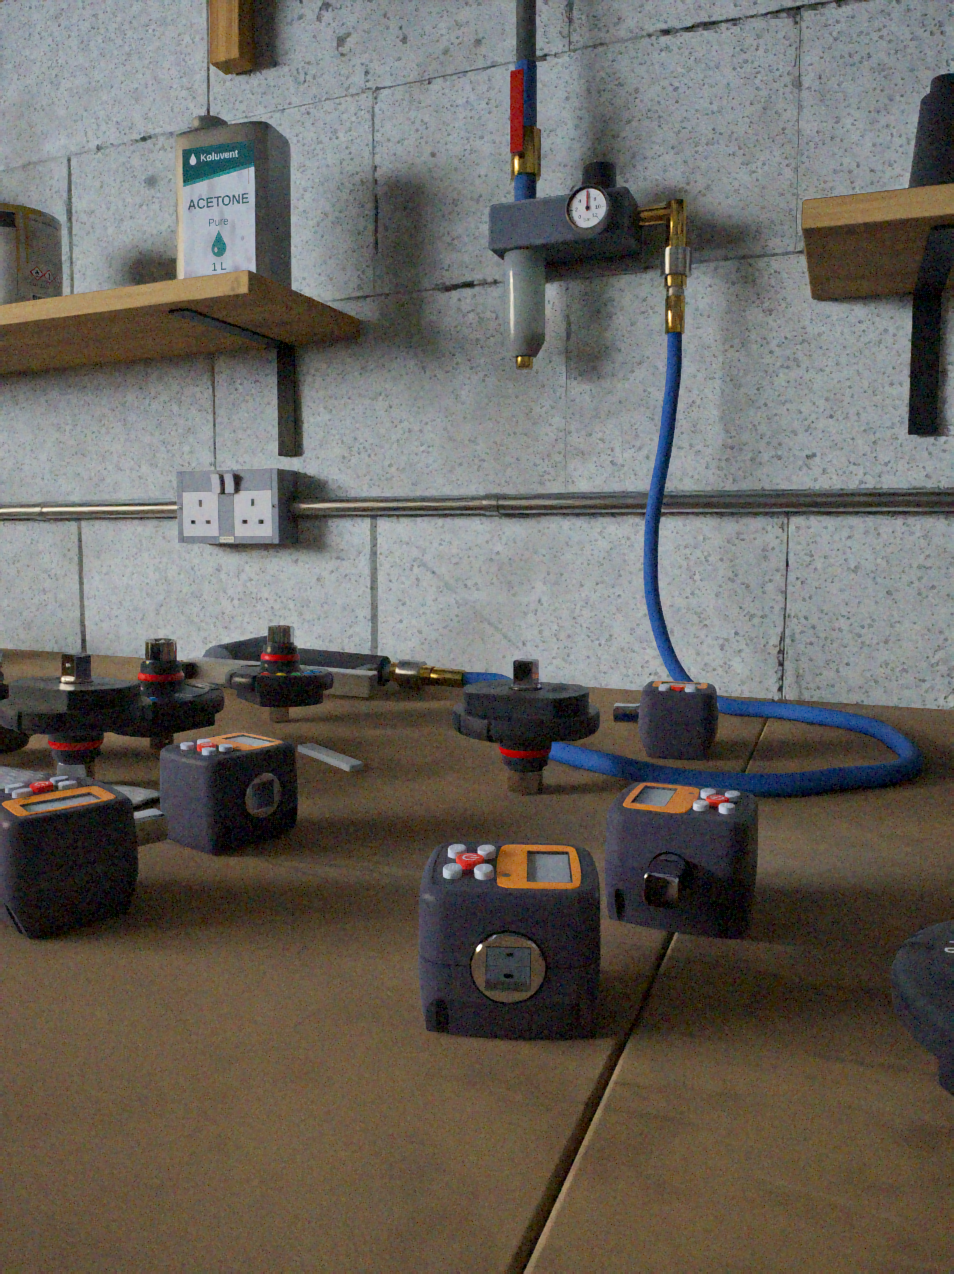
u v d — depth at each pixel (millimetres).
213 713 642
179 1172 217
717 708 642
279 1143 228
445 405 997
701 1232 198
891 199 627
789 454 869
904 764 570
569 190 924
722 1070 261
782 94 841
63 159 1164
